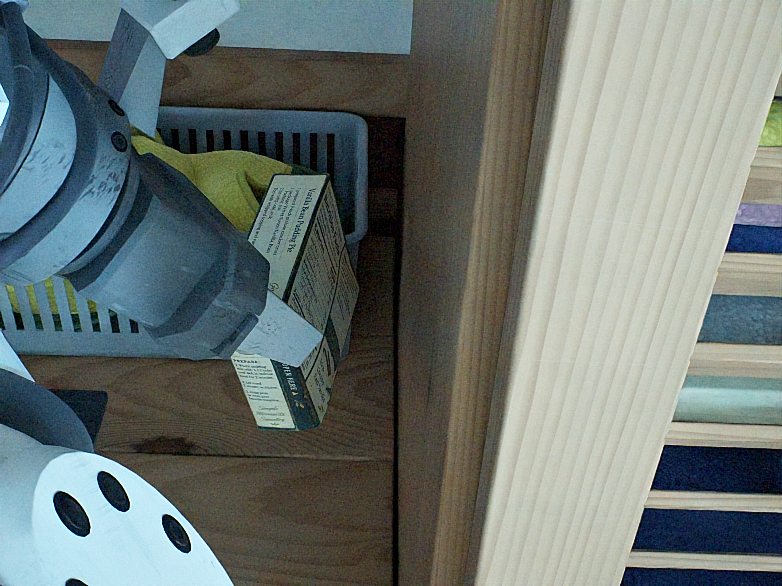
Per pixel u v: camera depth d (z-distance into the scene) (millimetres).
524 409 307
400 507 689
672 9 228
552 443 316
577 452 319
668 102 242
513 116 274
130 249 421
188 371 810
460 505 375
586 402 305
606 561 354
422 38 633
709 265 273
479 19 297
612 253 270
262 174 820
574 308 282
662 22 230
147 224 420
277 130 865
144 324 448
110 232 424
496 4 257
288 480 735
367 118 886
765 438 315
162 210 422
